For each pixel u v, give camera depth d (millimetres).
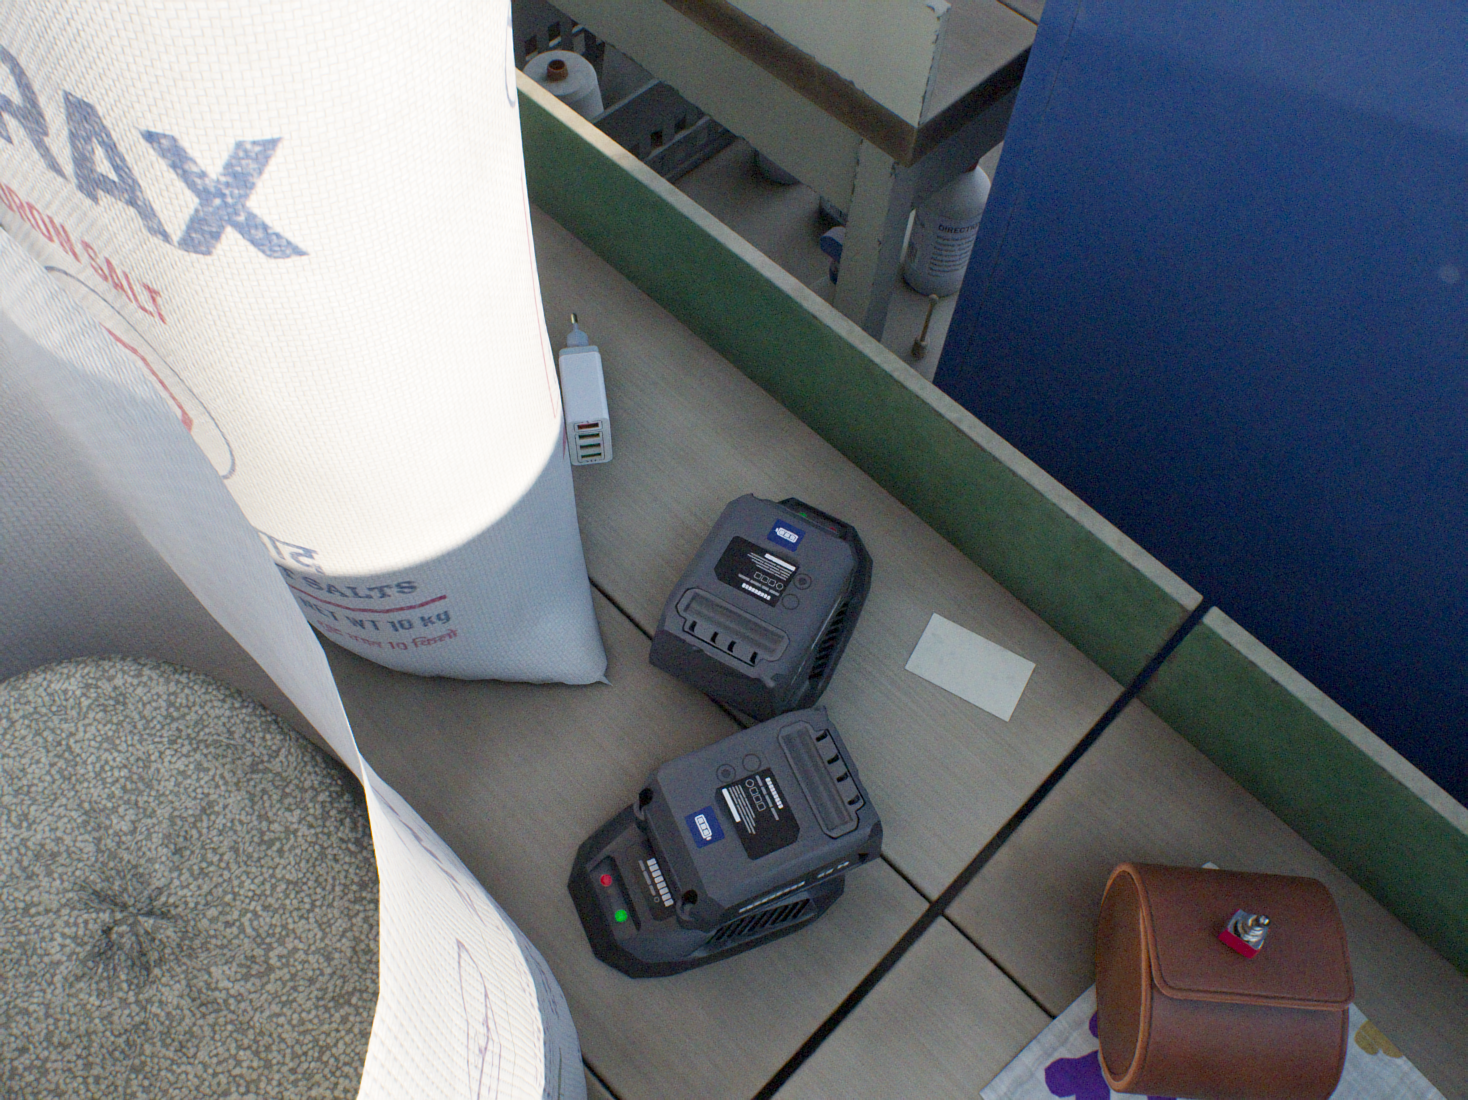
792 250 1686
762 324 711
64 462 321
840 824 556
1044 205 829
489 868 621
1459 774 877
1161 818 641
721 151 1771
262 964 321
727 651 592
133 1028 312
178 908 326
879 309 1138
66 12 301
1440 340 668
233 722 352
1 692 352
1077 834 636
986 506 660
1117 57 708
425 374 428
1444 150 597
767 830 552
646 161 1650
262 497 494
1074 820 640
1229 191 711
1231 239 732
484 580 579
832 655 663
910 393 645
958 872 626
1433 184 613
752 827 552
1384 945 612
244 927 326
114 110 324
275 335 390
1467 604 772
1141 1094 547
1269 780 626
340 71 307
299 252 358
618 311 789
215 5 288
